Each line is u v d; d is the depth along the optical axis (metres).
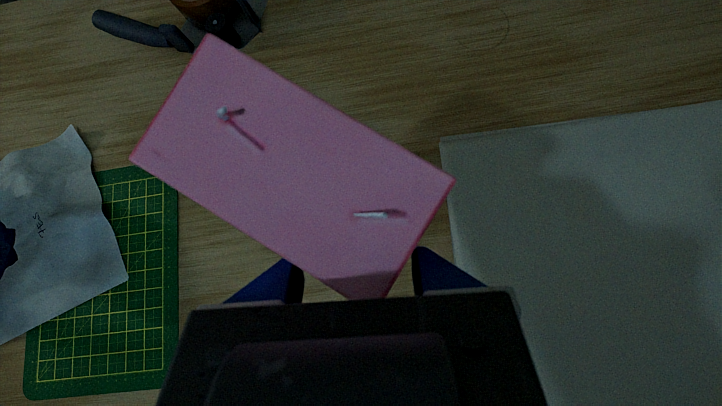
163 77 0.716
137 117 0.707
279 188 0.157
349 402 0.081
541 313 0.520
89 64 0.746
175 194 0.662
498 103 0.616
